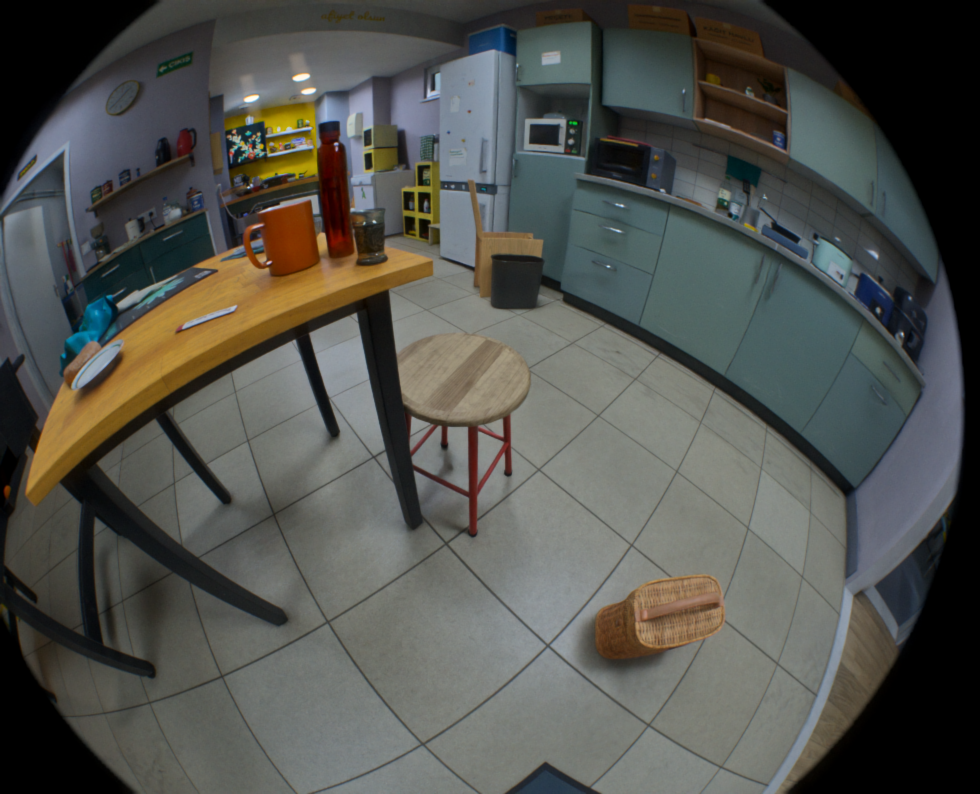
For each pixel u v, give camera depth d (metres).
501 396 0.616
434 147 2.643
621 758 0.342
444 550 0.831
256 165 3.115
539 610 0.697
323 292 0.309
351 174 3.801
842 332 0.627
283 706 0.447
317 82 2.177
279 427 1.159
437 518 0.906
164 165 0.937
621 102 1.095
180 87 0.641
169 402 0.258
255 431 1.137
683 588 0.508
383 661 0.590
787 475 0.933
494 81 1.323
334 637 0.622
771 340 1.012
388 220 3.405
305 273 0.366
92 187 0.596
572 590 0.733
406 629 0.659
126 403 0.181
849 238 0.525
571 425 1.195
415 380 0.649
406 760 0.389
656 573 0.738
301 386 1.352
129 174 0.785
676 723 0.376
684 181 1.326
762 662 0.407
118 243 1.052
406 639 0.639
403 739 0.434
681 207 1.116
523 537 0.860
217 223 1.608
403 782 0.336
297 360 1.509
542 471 1.036
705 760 0.230
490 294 2.053
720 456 1.054
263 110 2.556
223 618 0.591
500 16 1.210
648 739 0.365
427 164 2.593
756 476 0.956
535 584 0.753
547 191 1.773
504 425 0.850
